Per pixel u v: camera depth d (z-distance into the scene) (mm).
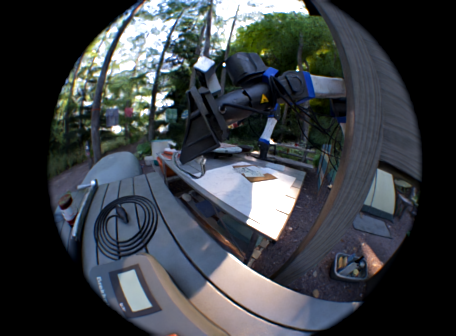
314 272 447
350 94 103
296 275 203
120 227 143
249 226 221
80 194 128
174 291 52
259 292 91
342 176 139
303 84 145
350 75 78
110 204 185
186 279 102
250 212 261
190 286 92
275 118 768
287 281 226
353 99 94
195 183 386
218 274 122
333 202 149
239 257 476
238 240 594
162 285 50
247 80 159
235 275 123
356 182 114
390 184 579
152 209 236
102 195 202
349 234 682
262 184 421
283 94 154
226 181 424
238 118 180
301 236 857
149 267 64
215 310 59
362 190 105
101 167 481
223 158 777
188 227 215
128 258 59
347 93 118
